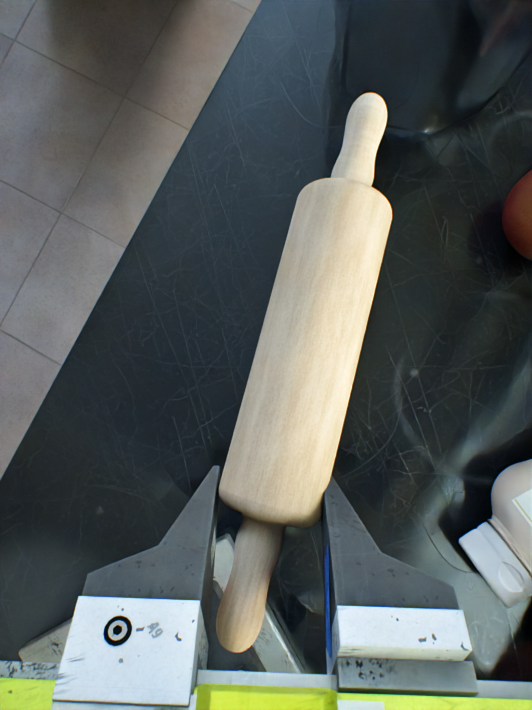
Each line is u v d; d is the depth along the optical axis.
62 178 1.239
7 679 0.155
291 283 0.209
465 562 0.395
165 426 0.415
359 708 0.141
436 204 0.404
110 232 1.227
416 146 0.406
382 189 0.407
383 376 0.403
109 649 0.151
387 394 0.403
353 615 0.157
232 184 0.416
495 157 0.402
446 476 0.398
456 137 0.404
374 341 0.405
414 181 0.406
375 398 0.403
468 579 0.395
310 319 0.202
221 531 0.409
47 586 0.419
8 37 1.261
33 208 1.243
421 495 0.399
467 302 0.400
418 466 0.400
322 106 0.413
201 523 0.188
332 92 0.412
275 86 0.416
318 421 0.197
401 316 0.404
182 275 0.417
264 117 0.416
